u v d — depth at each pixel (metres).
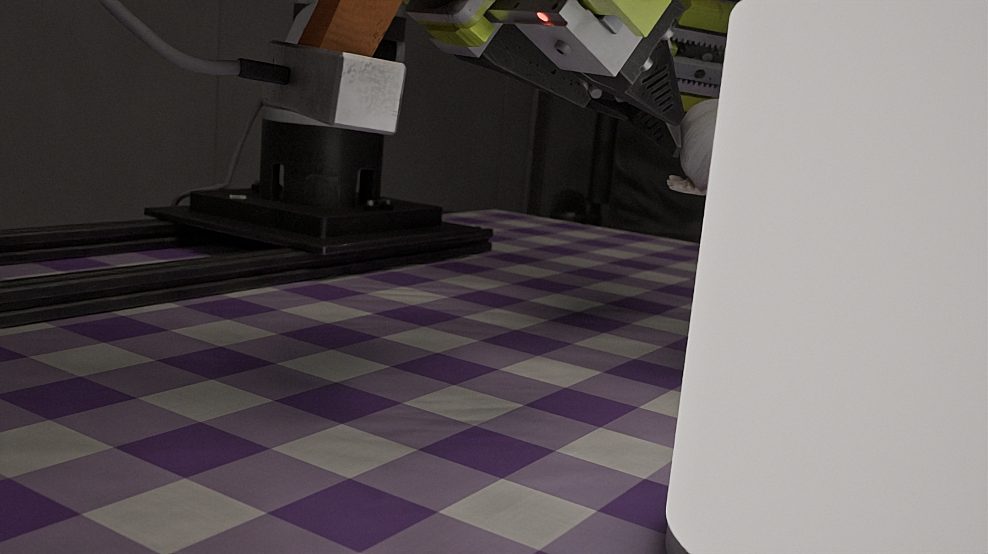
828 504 0.238
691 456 0.274
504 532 0.307
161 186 1.442
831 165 0.229
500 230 0.978
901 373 0.227
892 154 0.221
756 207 0.247
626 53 0.342
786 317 0.240
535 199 2.312
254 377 0.439
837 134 0.228
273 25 1.564
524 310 0.625
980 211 0.217
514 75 0.446
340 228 0.684
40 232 0.633
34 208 1.283
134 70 1.369
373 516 0.310
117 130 1.364
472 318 0.590
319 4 0.367
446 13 0.365
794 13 0.235
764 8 0.244
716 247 0.264
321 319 0.554
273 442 0.364
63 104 1.290
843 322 0.231
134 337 0.485
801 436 0.240
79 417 0.371
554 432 0.403
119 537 0.281
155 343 0.478
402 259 0.737
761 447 0.248
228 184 0.819
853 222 0.227
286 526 0.297
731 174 0.257
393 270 0.719
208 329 0.512
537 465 0.365
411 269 0.729
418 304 0.615
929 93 0.216
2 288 0.475
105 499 0.305
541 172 2.314
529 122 2.251
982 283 0.220
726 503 0.258
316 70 0.341
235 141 1.543
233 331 0.512
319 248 0.642
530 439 0.392
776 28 0.240
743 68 0.253
